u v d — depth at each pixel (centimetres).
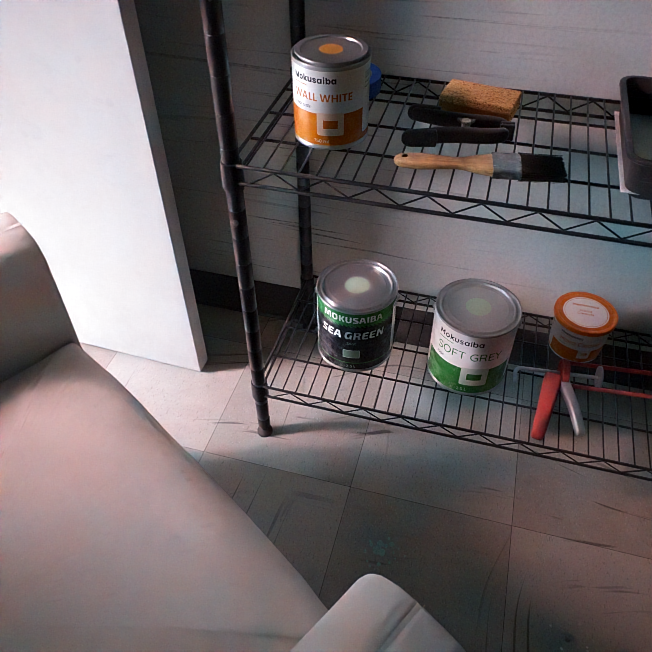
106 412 79.3
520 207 80.4
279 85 115.5
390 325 119.2
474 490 122.9
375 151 119.4
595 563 112.6
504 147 112.1
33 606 61.6
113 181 112.1
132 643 59.0
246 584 63.8
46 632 59.9
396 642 46.2
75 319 144.6
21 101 106.2
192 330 134.9
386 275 119.6
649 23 93.1
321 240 137.6
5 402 80.1
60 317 87.4
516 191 117.2
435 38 102.6
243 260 99.6
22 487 70.8
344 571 111.9
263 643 59.9
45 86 102.6
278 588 64.3
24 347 86.2
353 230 133.4
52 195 119.3
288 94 116.3
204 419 135.3
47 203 121.2
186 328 134.4
